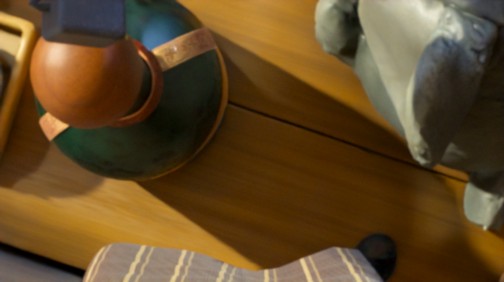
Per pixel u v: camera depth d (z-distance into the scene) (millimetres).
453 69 475
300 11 667
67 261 698
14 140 687
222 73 579
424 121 487
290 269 455
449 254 687
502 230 683
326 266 436
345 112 675
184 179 687
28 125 686
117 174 578
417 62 490
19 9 674
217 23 670
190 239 693
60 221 694
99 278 401
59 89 420
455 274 689
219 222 690
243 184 685
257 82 675
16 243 698
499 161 605
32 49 665
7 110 662
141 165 569
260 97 676
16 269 681
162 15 552
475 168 615
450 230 684
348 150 679
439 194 681
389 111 615
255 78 675
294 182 684
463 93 484
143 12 549
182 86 550
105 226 694
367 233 687
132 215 692
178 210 690
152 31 545
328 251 466
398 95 551
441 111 484
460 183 679
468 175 678
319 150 680
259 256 692
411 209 683
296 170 683
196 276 410
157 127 552
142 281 401
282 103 676
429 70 478
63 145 573
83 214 693
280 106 677
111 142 555
